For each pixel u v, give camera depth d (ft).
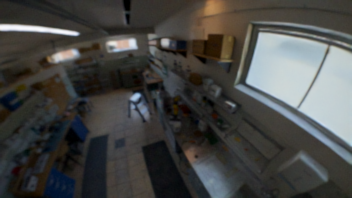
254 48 2.608
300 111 1.767
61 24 3.226
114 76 15.735
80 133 6.328
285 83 2.066
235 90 3.434
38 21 1.804
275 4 1.412
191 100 5.597
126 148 7.070
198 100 5.080
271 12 1.583
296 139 1.715
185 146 4.575
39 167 2.241
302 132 1.576
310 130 1.432
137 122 9.653
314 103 1.442
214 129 5.086
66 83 7.701
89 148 6.496
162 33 8.751
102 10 3.399
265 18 1.778
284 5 1.255
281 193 1.932
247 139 3.259
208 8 3.312
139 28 10.032
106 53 13.271
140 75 16.545
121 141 7.579
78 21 2.872
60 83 6.644
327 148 1.003
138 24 8.247
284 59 1.934
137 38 14.353
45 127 3.826
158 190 4.747
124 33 9.589
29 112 3.165
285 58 1.902
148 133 8.555
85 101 9.382
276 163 2.223
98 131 8.178
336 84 0.929
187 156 4.124
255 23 2.196
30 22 1.502
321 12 0.691
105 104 12.113
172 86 9.500
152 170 5.802
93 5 2.648
